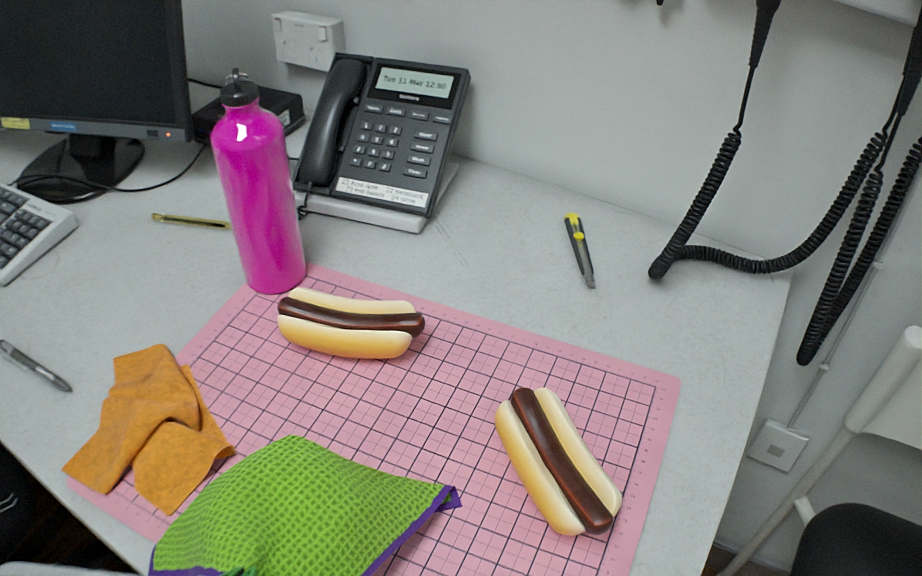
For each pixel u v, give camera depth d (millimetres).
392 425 599
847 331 773
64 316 702
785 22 607
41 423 590
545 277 753
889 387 646
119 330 687
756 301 724
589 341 680
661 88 729
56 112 841
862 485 897
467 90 839
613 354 667
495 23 791
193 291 734
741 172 736
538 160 884
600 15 715
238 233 673
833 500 947
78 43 777
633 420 602
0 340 656
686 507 535
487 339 679
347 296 725
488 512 534
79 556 1091
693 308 716
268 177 629
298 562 427
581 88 785
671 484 553
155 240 804
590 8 716
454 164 906
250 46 1038
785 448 926
